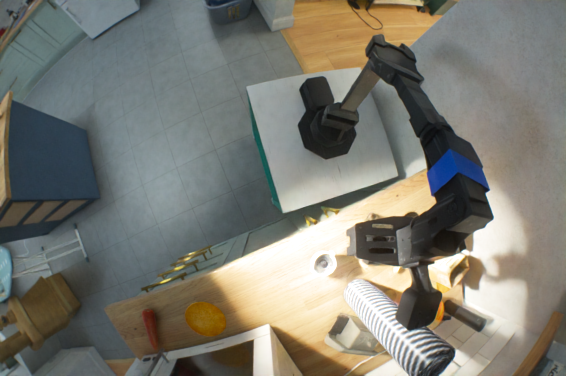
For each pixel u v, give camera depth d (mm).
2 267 372
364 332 457
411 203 583
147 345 479
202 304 506
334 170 759
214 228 1397
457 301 610
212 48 1413
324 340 545
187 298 504
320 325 544
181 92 1383
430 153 210
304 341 538
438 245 176
